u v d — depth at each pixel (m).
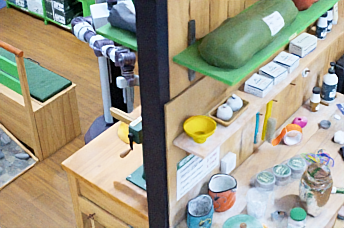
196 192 2.664
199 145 2.299
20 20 6.017
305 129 3.144
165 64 2.112
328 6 2.408
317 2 2.433
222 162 2.735
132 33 2.281
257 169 2.908
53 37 5.711
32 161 4.251
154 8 1.948
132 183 2.847
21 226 3.789
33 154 4.355
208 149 2.280
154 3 1.937
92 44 3.307
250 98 2.535
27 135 4.281
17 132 4.369
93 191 2.955
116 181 2.859
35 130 4.120
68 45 5.582
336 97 3.368
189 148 2.287
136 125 2.631
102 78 3.976
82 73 5.196
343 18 3.098
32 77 4.320
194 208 2.598
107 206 2.938
